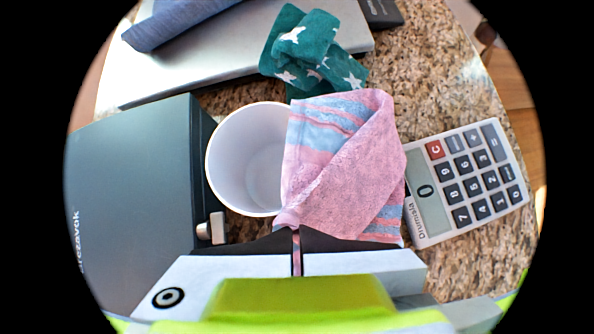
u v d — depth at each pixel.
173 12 0.204
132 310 0.149
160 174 0.170
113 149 0.179
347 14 0.222
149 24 0.201
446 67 0.244
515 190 0.191
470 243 0.203
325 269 0.061
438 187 0.201
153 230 0.161
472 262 0.199
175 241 0.158
